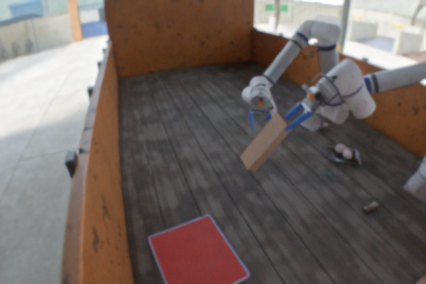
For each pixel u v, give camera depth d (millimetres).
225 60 3479
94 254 473
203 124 1900
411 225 972
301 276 832
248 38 3430
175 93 2488
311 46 2345
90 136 769
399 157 1470
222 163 1473
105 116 1221
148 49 2992
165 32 2962
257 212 1135
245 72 3113
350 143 1637
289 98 2354
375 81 892
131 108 2192
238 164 1462
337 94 820
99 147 877
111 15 2601
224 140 1707
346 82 804
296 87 2631
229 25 3226
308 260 891
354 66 786
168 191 1267
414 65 823
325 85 829
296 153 1548
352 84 805
